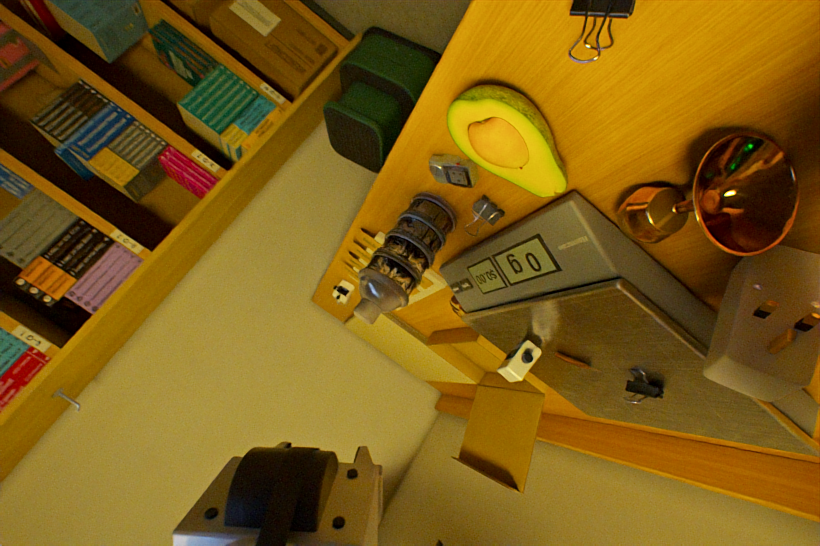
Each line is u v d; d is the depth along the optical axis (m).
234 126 1.295
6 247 1.055
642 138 0.281
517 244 0.426
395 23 1.363
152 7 1.277
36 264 1.066
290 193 1.621
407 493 1.438
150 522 1.286
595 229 0.344
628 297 0.339
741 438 0.431
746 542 0.540
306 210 1.628
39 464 1.230
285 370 1.492
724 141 0.228
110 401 1.313
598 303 0.370
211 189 1.217
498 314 0.517
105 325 1.122
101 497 1.260
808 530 0.496
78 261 1.099
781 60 0.206
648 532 0.655
